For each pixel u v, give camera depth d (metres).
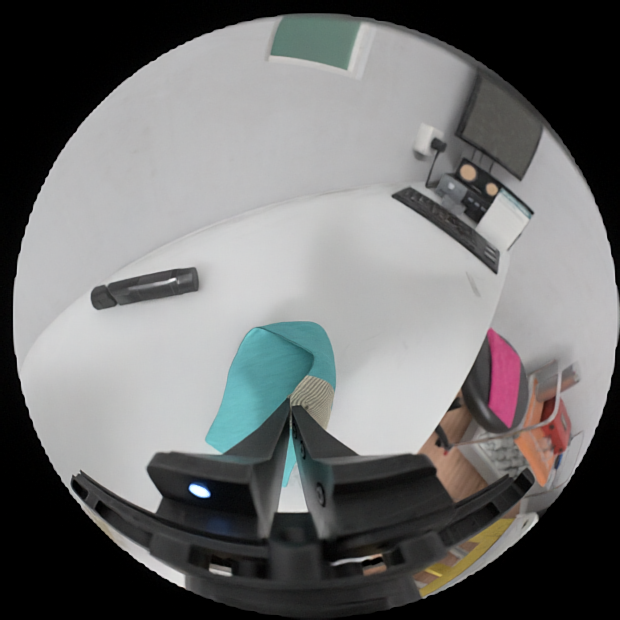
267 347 0.138
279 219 0.306
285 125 0.226
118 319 0.177
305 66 0.157
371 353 0.210
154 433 0.132
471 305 0.280
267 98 0.175
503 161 0.392
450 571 0.075
